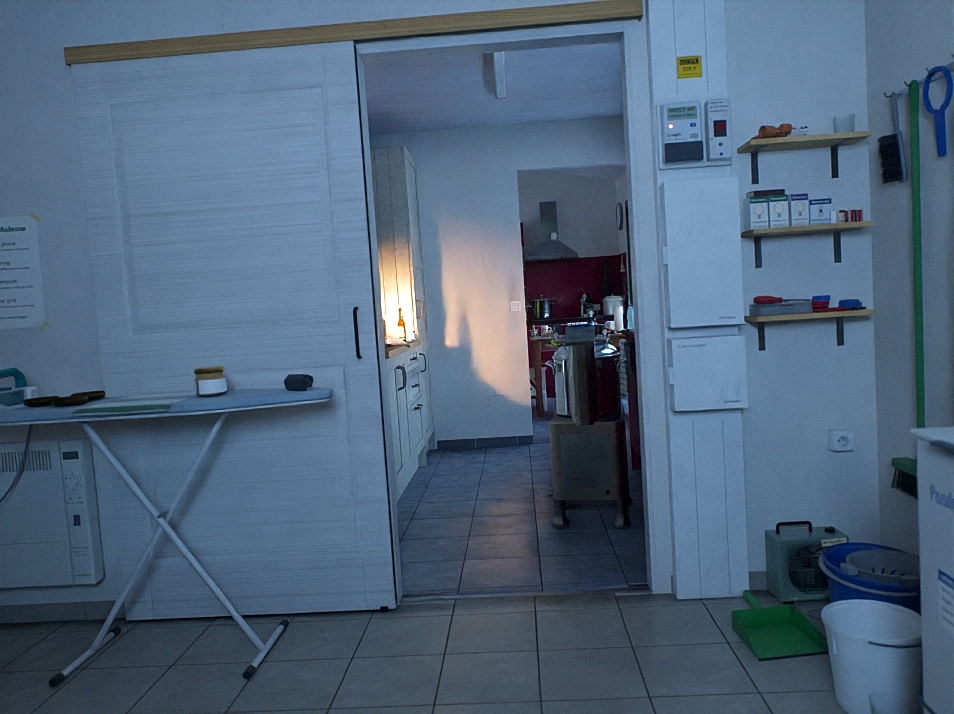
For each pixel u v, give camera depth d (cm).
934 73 214.0
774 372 268.7
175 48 264.8
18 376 257.4
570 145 568.0
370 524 274.3
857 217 252.0
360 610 279.0
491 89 473.4
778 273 266.2
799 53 260.6
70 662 251.0
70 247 278.2
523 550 334.6
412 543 355.1
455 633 254.0
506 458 536.6
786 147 258.1
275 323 271.8
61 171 276.4
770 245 265.6
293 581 277.3
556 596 280.0
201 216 269.8
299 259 269.1
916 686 184.9
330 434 273.1
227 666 240.6
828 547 238.4
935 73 217.7
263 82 265.0
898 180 240.1
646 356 270.5
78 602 287.1
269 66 264.5
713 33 255.3
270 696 219.6
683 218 251.4
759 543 273.2
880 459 267.0
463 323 581.5
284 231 268.7
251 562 277.6
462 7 265.1
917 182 225.7
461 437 587.9
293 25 268.5
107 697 225.4
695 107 249.9
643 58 263.3
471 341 582.2
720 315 253.0
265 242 269.3
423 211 577.0
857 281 265.0
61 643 266.9
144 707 218.1
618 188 862.4
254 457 275.1
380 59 275.1
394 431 407.5
